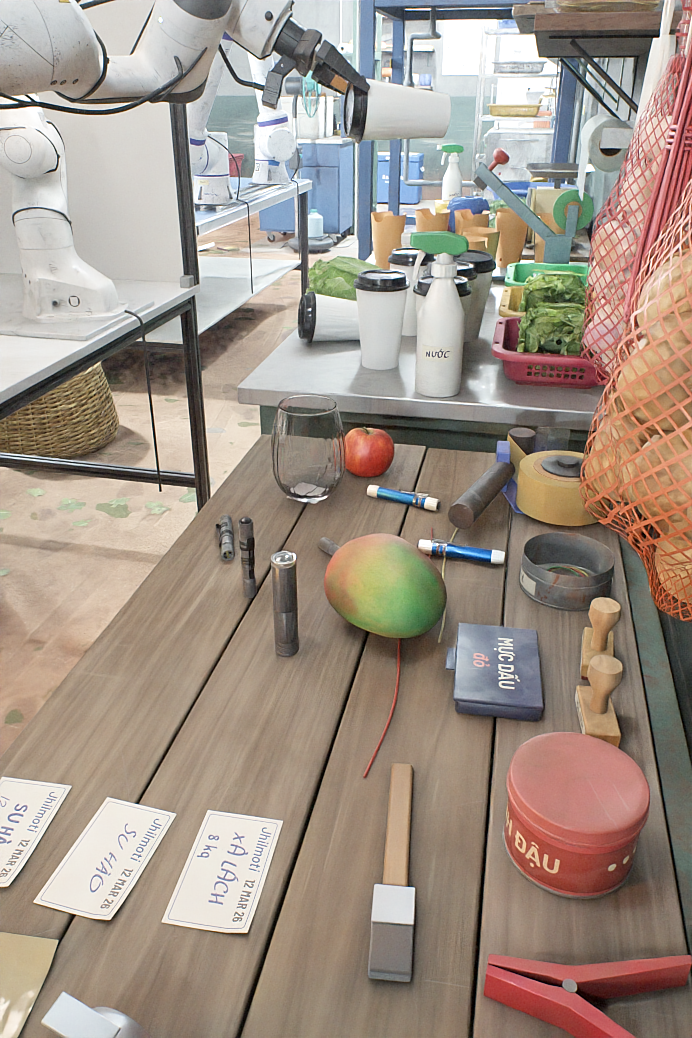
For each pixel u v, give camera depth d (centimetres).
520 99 850.9
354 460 106.5
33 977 47.5
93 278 174.0
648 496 45.9
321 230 665.7
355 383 130.9
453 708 68.6
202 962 48.6
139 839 56.5
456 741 65.1
